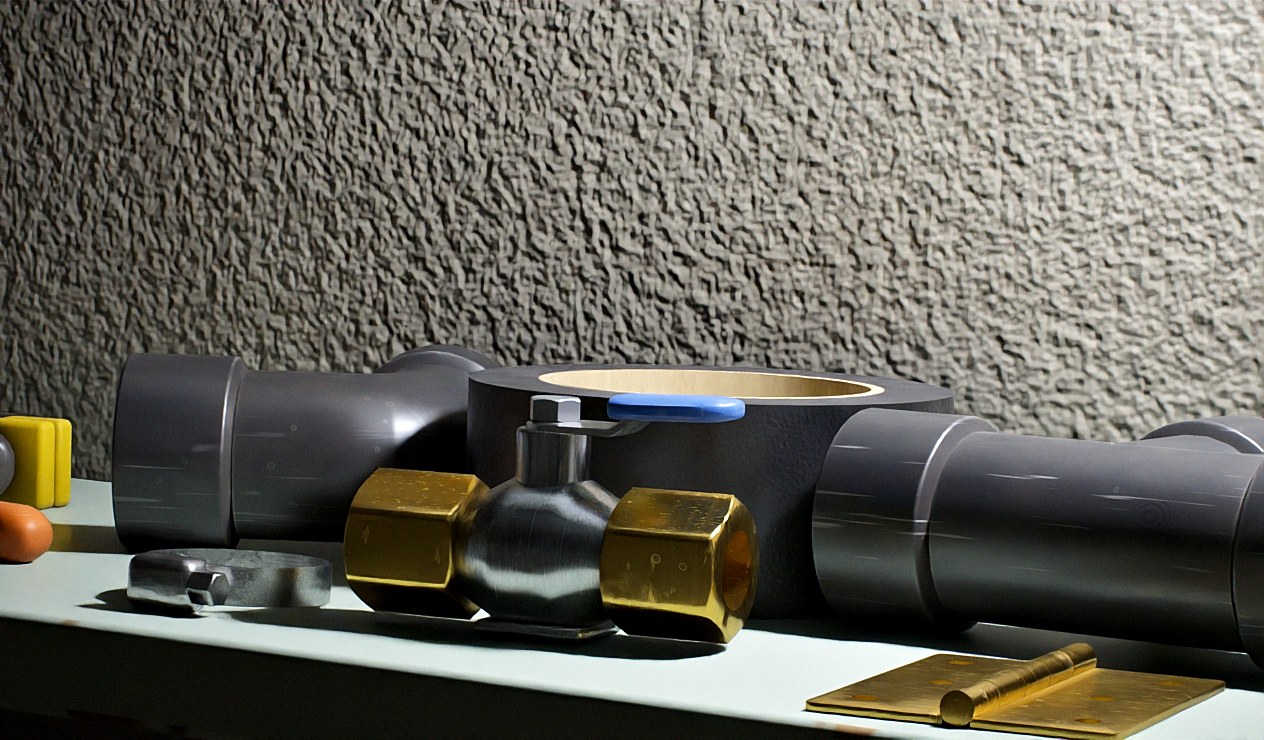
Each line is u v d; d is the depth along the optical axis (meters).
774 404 0.842
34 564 0.895
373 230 1.031
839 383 0.917
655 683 0.748
